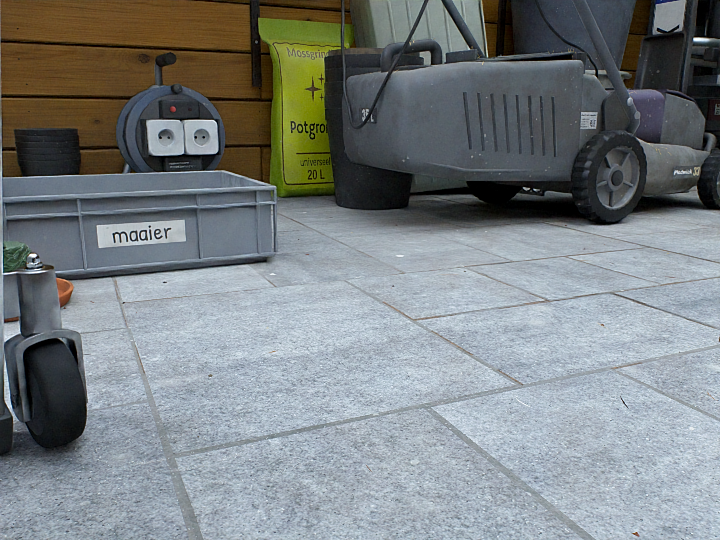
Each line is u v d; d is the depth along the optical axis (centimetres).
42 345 43.2
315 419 49.6
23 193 108.6
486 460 43.8
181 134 149.3
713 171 156.5
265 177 189.5
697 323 73.3
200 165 154.7
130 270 92.7
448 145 120.5
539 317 75.0
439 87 117.0
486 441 46.5
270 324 71.7
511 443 46.2
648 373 58.9
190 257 95.5
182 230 94.1
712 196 158.3
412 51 126.9
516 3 194.2
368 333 69.1
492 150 125.0
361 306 78.7
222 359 61.4
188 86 174.9
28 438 46.3
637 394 54.4
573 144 134.6
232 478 41.4
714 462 43.9
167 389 54.7
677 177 148.2
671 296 84.0
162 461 43.5
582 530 36.6
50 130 148.6
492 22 210.3
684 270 98.4
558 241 120.1
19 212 84.1
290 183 176.8
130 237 91.0
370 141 126.8
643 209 162.0
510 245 116.1
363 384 56.0
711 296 84.2
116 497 39.4
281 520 37.2
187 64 173.5
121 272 92.2
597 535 36.2
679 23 183.6
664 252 111.2
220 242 97.1
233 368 59.3
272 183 180.3
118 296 82.2
